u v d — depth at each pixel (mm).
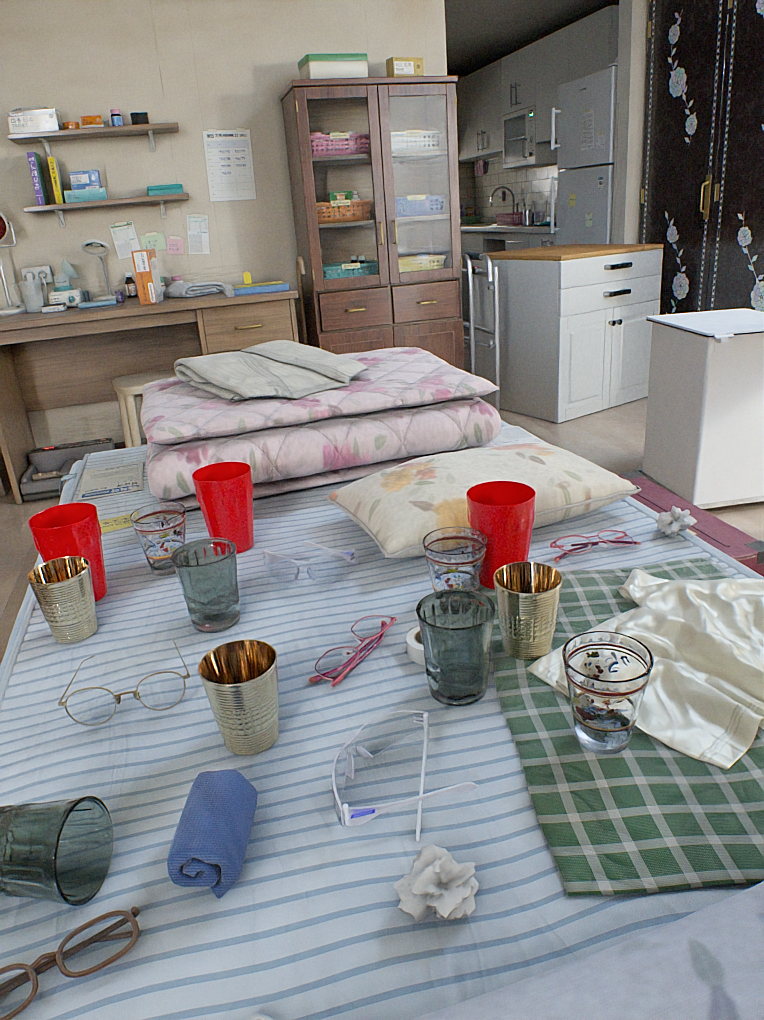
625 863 535
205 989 467
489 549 909
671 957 368
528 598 744
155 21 2879
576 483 1080
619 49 3615
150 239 3181
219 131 3098
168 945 501
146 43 2900
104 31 2842
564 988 363
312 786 637
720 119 3152
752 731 639
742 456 2305
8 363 3066
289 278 3413
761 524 2284
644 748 648
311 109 3151
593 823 573
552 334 3327
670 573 943
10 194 2964
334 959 483
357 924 507
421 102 3265
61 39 2811
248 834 553
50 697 785
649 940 391
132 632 903
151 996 465
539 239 5078
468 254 3284
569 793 605
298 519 1207
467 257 3240
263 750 682
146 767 676
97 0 2795
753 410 2247
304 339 3285
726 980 346
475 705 727
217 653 694
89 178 2929
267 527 1184
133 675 817
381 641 846
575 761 640
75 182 2928
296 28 3031
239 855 529
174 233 3202
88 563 884
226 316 2894
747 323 2221
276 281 3093
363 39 3118
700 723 668
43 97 2869
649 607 843
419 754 667
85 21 2811
